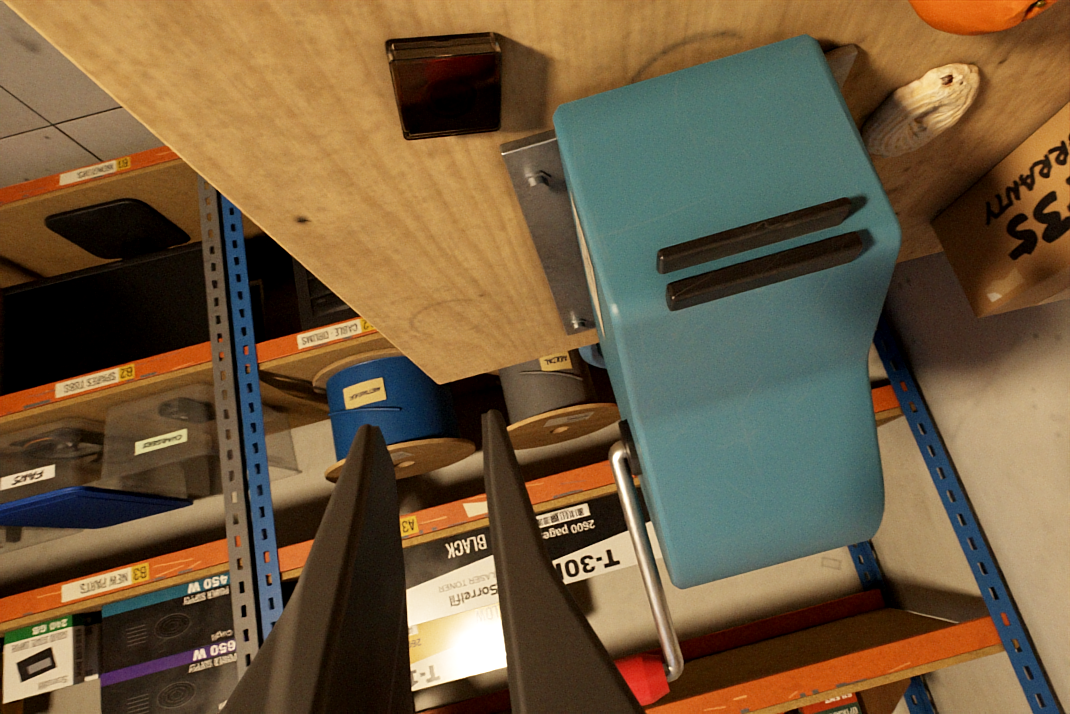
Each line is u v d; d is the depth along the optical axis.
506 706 1.315
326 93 0.219
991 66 0.307
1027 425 0.788
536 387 1.209
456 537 1.003
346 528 0.076
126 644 0.993
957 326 0.874
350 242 0.310
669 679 0.375
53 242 1.337
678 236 0.225
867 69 0.284
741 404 0.277
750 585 1.380
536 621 0.067
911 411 0.977
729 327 0.236
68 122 1.176
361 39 0.202
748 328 0.239
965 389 0.894
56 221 1.263
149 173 1.221
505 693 1.323
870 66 0.283
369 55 0.209
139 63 0.190
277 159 0.243
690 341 0.238
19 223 1.259
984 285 0.448
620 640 1.365
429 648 1.148
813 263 0.210
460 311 0.421
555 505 0.978
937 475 0.947
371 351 1.124
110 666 0.985
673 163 0.234
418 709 1.352
